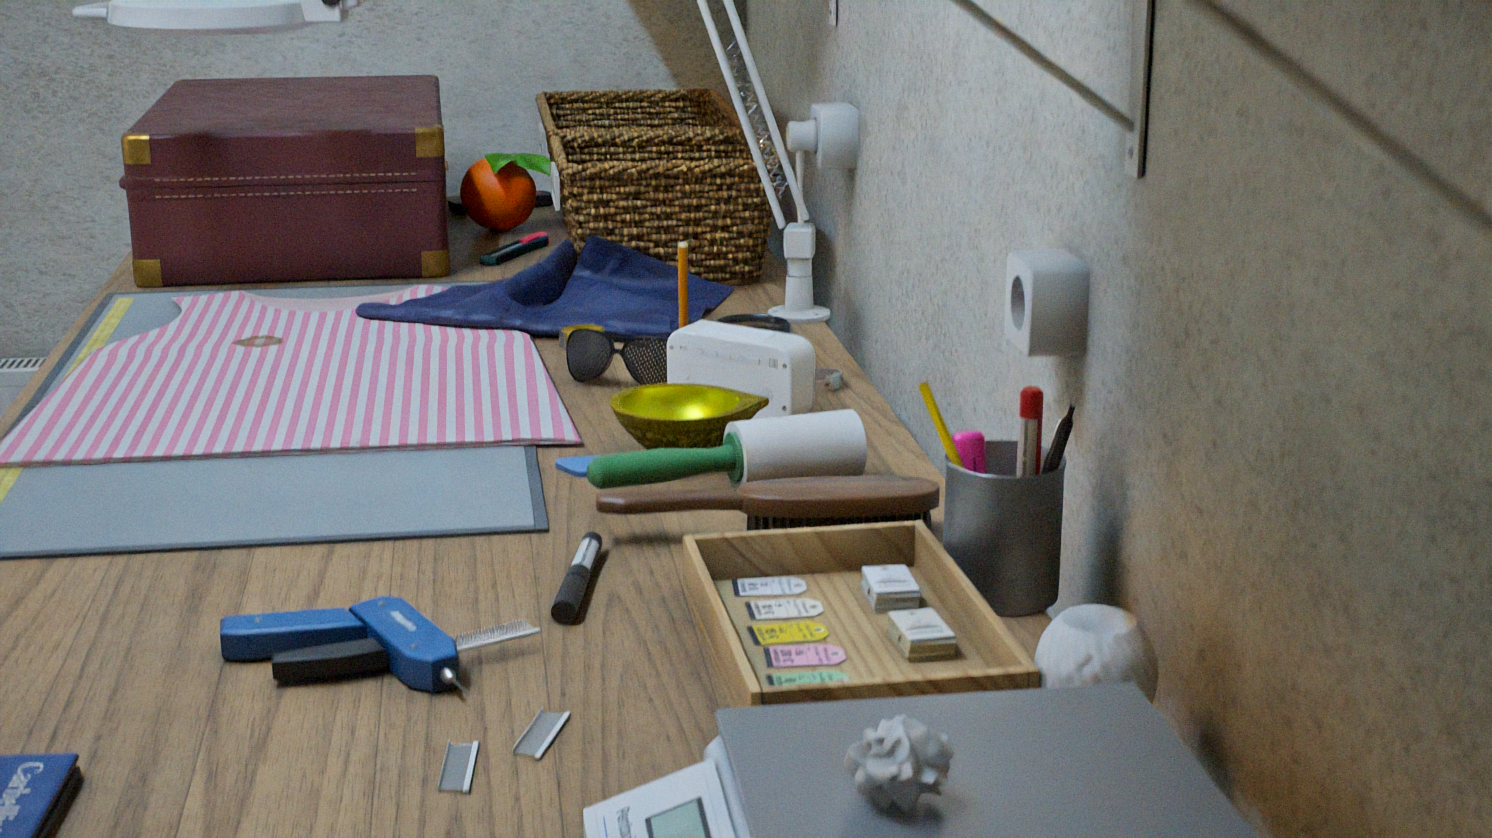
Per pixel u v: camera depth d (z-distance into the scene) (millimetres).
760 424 1533
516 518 1476
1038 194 1464
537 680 1200
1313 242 990
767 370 1700
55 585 1351
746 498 1419
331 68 2855
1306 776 1026
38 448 1626
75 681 1198
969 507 1286
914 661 1206
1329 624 991
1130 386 1277
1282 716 1054
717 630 1198
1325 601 994
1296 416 1020
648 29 2907
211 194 2220
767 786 946
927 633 1216
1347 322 956
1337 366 969
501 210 2511
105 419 1709
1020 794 939
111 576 1368
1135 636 1108
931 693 1110
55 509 1494
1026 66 1481
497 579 1363
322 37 2841
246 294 2185
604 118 2796
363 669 1198
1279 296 1035
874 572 1317
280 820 1029
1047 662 1116
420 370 1866
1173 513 1207
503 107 2909
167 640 1259
